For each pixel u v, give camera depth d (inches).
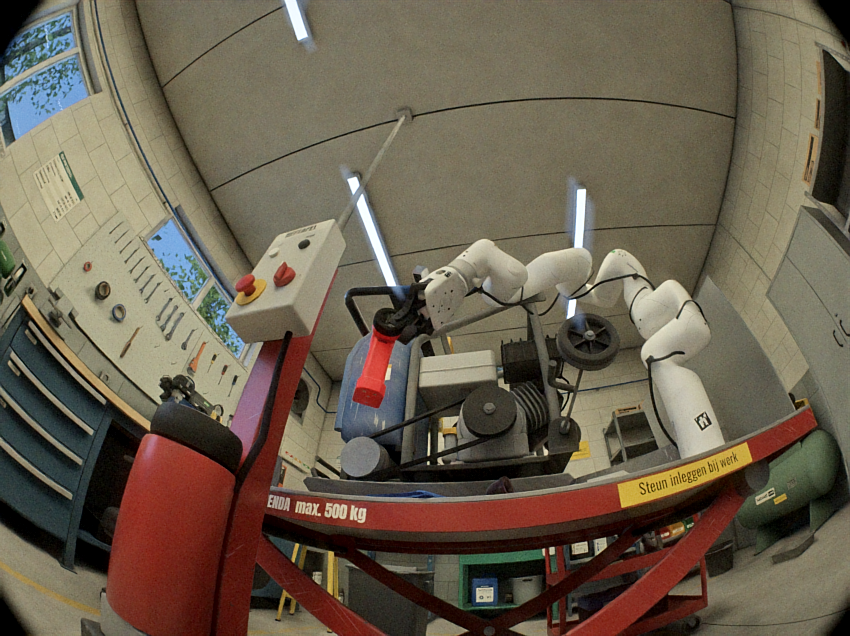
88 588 13.23
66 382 26.16
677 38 44.79
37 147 20.73
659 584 10.23
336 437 153.07
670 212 90.89
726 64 43.25
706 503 15.39
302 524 32.60
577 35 54.52
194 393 67.32
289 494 16.99
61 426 23.34
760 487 9.96
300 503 16.46
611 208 94.11
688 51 46.57
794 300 43.48
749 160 58.55
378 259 112.43
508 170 88.84
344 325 143.27
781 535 38.35
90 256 46.20
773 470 46.40
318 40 59.28
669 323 21.62
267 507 16.50
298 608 67.25
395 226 105.65
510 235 106.17
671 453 21.08
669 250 102.91
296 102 72.96
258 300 18.32
